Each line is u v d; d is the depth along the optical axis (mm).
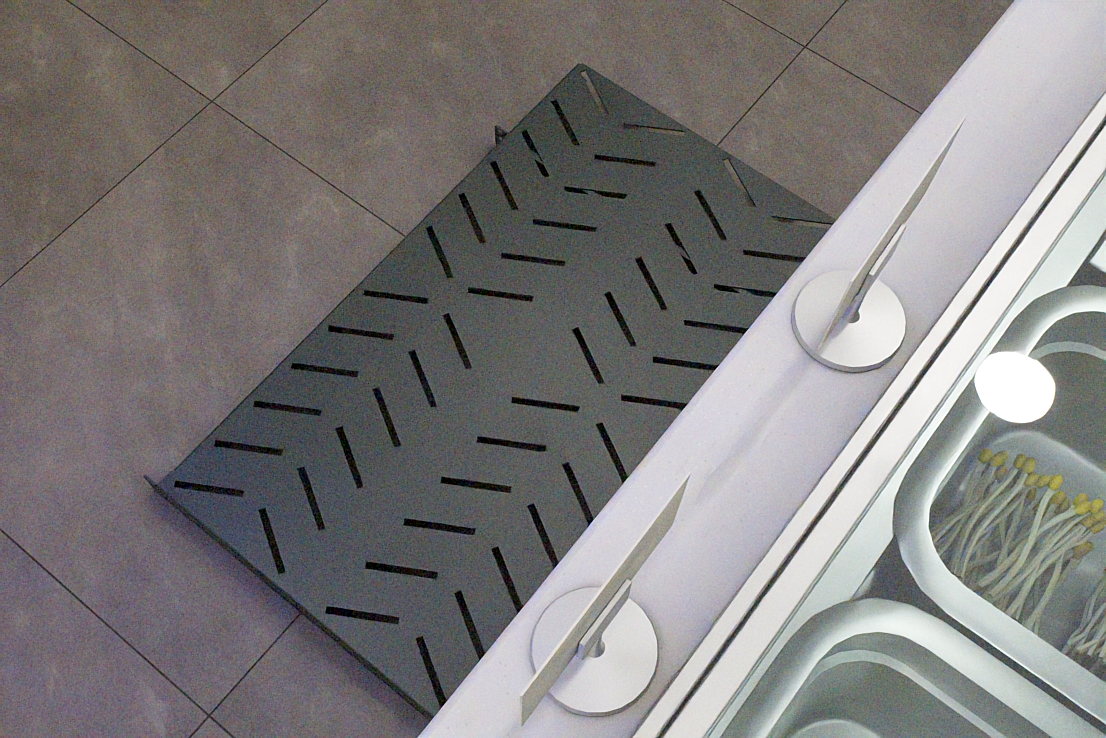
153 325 1551
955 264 547
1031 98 588
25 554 1417
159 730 1329
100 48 1752
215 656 1365
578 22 1776
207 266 1591
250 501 1399
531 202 1583
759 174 1604
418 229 1564
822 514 458
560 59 1746
